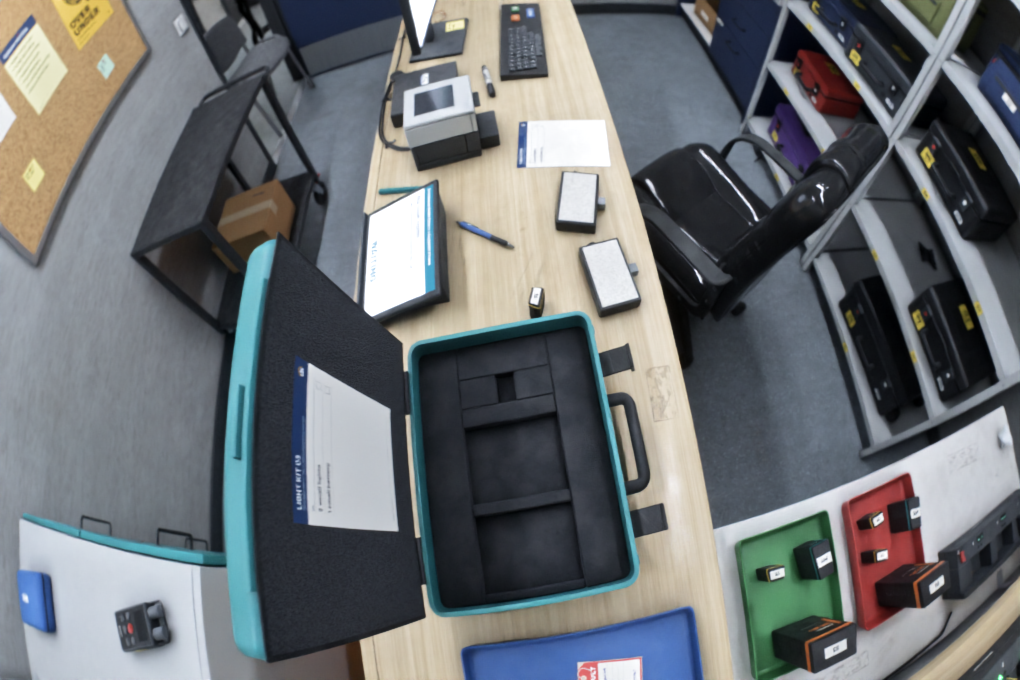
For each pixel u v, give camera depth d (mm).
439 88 825
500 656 553
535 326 655
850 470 1518
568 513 593
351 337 482
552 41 1094
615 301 740
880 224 1383
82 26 526
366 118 2320
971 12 574
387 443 515
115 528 817
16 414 457
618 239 821
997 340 800
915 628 563
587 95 990
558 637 543
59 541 388
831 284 1713
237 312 1579
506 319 760
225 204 1571
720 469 1549
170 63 1117
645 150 2151
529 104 977
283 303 361
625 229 830
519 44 1056
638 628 567
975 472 672
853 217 1868
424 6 906
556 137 928
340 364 447
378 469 478
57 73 483
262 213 1528
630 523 537
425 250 740
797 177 1211
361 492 430
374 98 2397
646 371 722
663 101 2318
